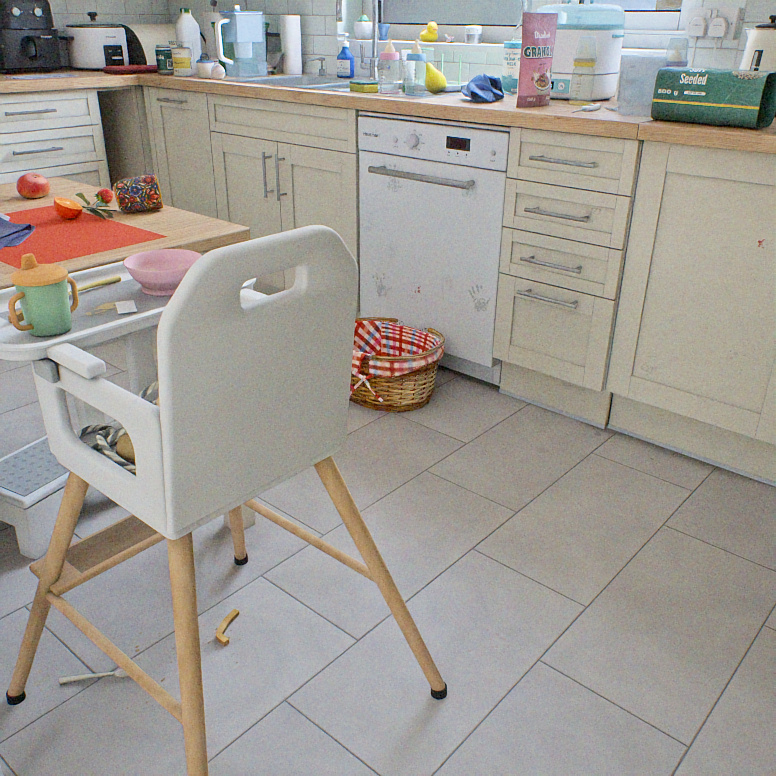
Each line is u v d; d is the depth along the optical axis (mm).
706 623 1616
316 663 1506
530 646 1552
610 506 1998
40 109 3011
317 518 1940
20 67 3125
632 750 1335
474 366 2657
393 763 1307
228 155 3043
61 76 3063
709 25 2253
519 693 1444
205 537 1864
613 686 1461
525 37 2125
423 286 2593
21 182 1782
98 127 3200
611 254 2096
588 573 1757
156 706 1410
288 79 3182
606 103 2334
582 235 2134
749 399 2002
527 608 1651
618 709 1413
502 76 2611
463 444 2279
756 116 1783
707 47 2313
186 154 3222
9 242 1445
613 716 1399
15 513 1762
